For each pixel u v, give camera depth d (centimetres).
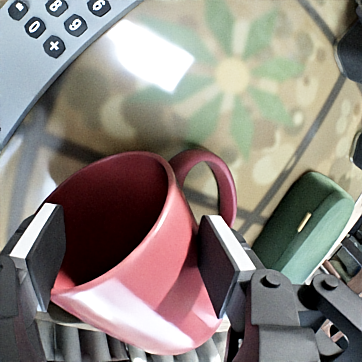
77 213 13.1
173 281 8.1
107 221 14.6
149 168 11.9
